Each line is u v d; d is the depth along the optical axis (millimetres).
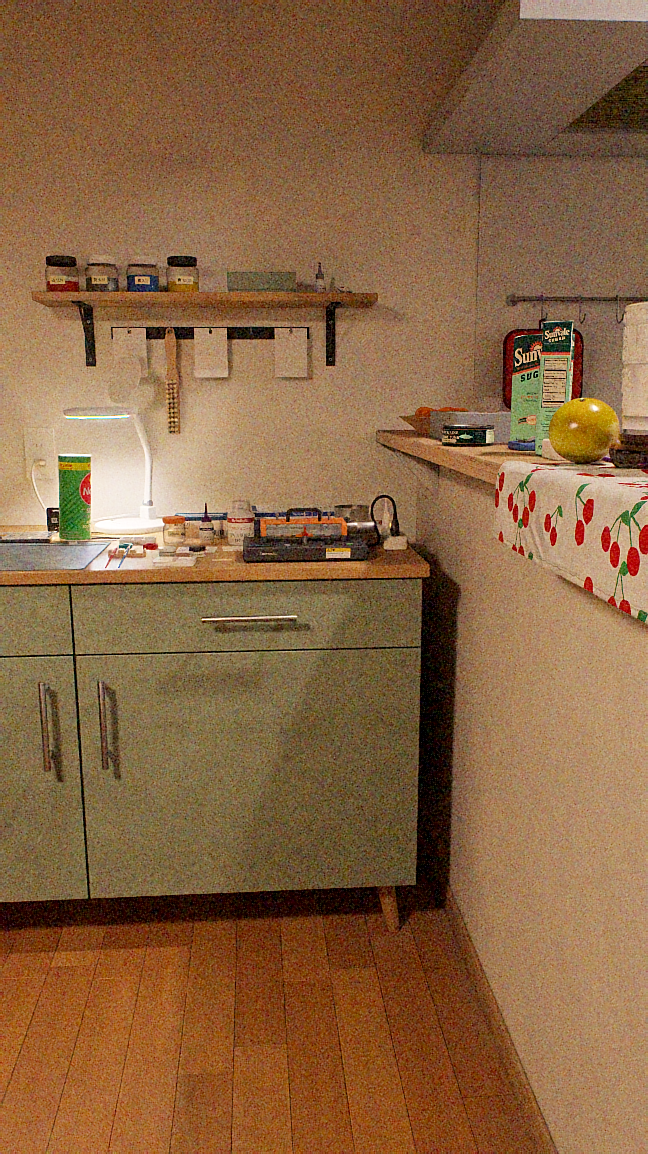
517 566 1375
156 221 2041
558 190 2083
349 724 1699
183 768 1693
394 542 1775
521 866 1384
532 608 1305
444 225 2088
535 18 1319
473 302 2129
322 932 1848
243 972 1721
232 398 2134
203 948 1796
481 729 1614
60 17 1942
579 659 1119
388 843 1756
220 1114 1381
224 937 1833
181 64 1978
